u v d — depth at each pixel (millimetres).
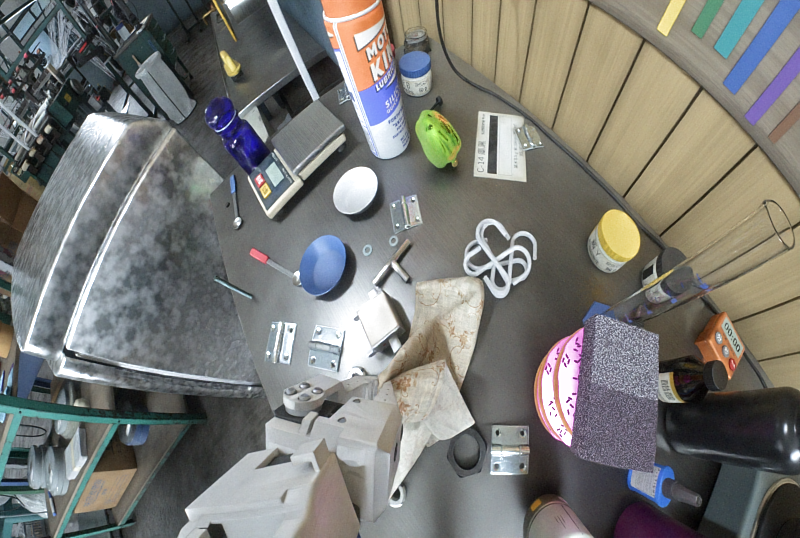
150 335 407
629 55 288
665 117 297
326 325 305
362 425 103
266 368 277
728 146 246
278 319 301
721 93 219
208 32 2321
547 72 408
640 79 296
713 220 313
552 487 261
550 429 257
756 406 168
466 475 253
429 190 388
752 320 323
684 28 214
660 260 317
